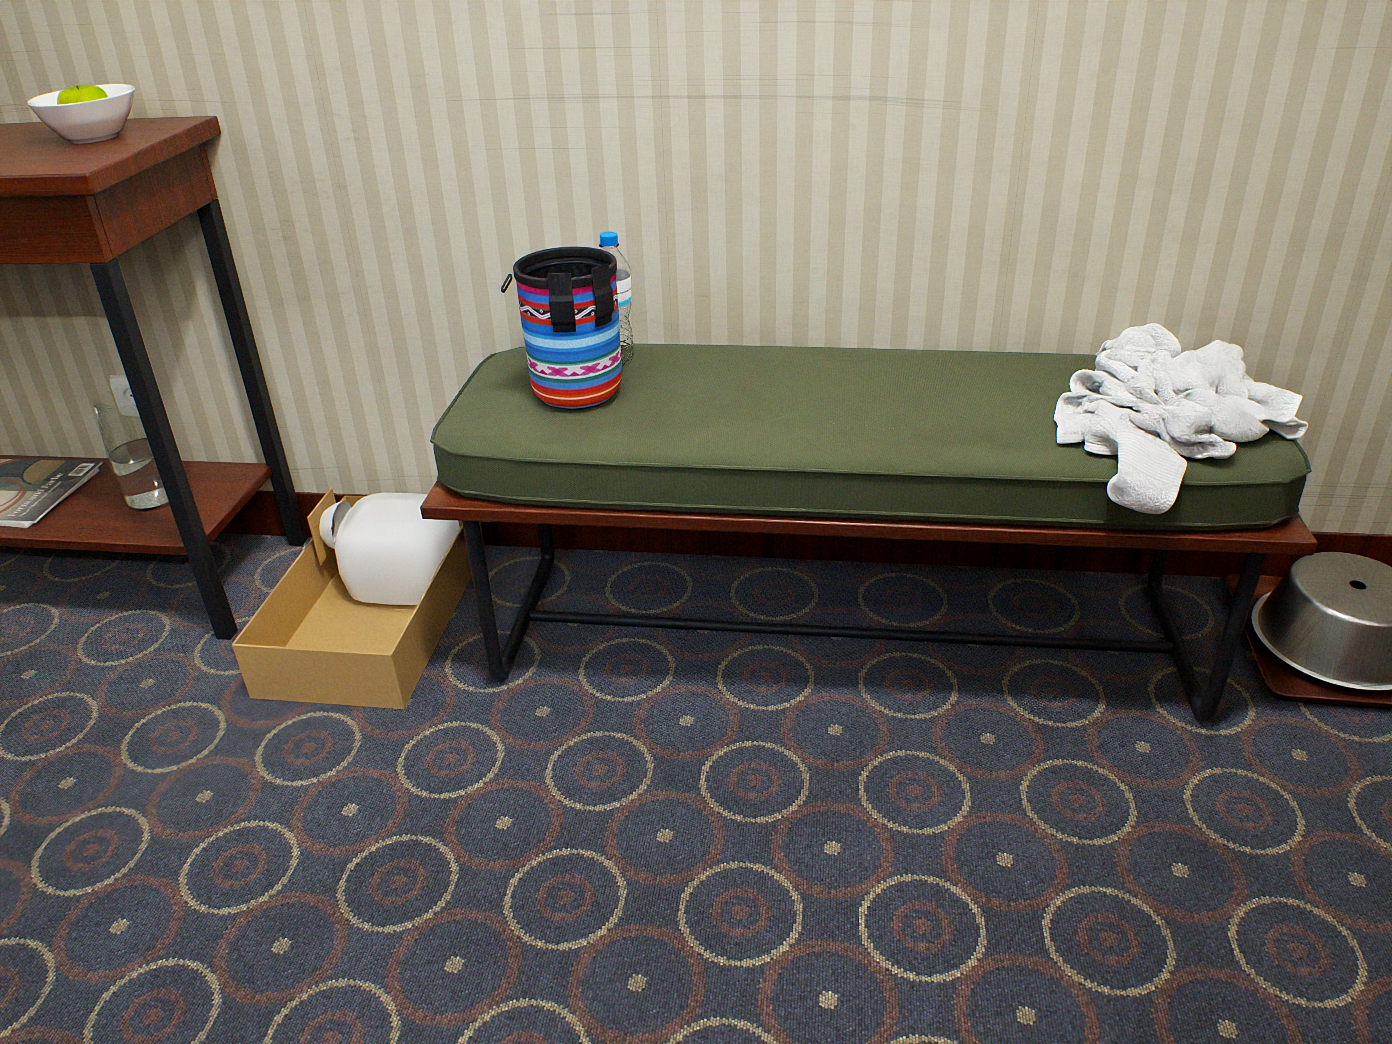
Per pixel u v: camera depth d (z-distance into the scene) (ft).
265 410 6.214
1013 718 5.224
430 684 5.576
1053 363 5.249
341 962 4.169
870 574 6.287
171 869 4.577
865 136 5.092
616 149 5.272
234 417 6.416
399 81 5.214
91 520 5.946
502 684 5.560
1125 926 4.194
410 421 6.279
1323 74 4.679
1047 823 4.658
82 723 5.383
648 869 4.523
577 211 5.468
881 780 4.911
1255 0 4.557
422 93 5.233
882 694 5.405
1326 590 5.326
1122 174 5.034
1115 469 4.402
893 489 4.540
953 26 4.779
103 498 6.151
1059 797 4.782
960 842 4.588
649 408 4.951
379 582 5.984
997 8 4.715
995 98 4.924
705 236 5.458
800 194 5.282
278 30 5.145
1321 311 5.261
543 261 4.917
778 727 5.229
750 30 4.896
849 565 6.371
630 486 4.691
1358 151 4.834
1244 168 4.945
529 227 5.546
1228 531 4.493
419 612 5.574
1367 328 5.276
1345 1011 3.831
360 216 5.623
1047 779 4.877
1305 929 4.138
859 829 4.670
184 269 5.916
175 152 5.062
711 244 5.477
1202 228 5.121
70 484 6.233
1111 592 6.061
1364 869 4.367
